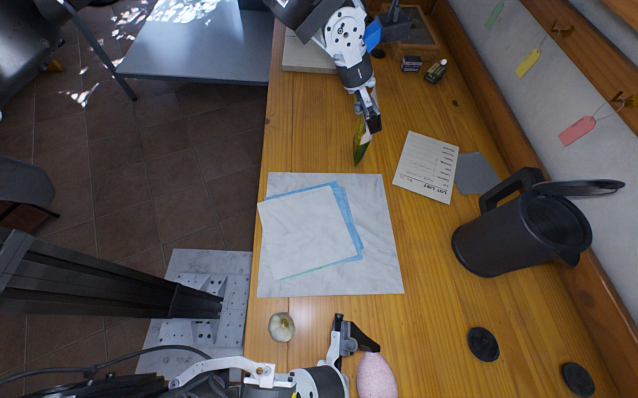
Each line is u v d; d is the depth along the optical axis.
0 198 0.159
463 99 0.764
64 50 1.937
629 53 0.421
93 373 0.269
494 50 0.711
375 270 0.490
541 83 0.573
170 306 0.437
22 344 1.024
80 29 1.306
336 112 0.699
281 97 0.713
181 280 0.734
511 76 0.654
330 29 0.314
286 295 0.457
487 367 0.424
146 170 1.466
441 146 0.659
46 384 0.968
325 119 0.682
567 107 0.517
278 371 0.401
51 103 1.665
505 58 0.673
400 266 0.498
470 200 0.586
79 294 0.246
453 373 0.416
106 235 1.264
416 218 0.553
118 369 1.006
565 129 0.481
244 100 1.803
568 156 0.515
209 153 1.554
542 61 0.571
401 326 0.445
